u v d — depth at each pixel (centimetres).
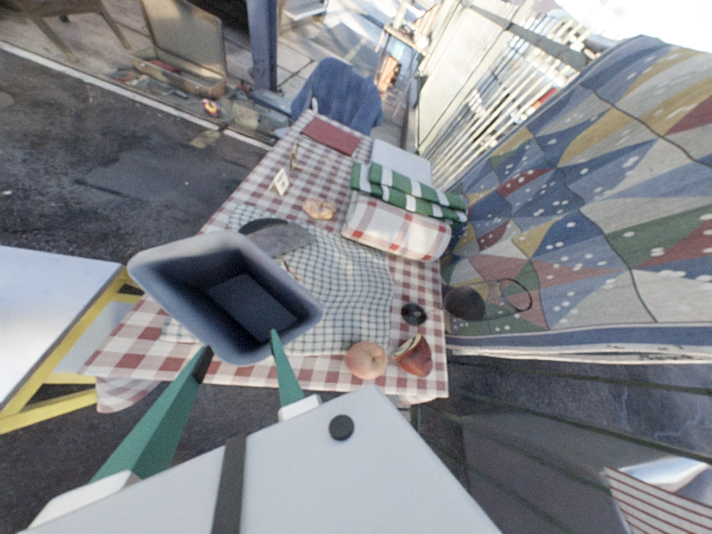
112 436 66.9
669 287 25.3
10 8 133.7
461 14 249.0
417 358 36.6
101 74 136.5
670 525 20.9
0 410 27.5
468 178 75.2
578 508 49.0
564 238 38.4
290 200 49.9
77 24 150.3
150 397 74.2
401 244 48.8
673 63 33.7
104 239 92.3
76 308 34.1
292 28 316.2
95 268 37.5
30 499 56.6
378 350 32.4
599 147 39.8
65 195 94.9
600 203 33.5
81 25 151.4
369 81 96.9
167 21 146.1
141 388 32.7
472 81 148.8
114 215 98.5
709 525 19.4
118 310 58.9
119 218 98.7
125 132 122.2
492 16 154.2
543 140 51.8
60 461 61.2
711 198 25.4
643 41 39.5
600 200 34.1
